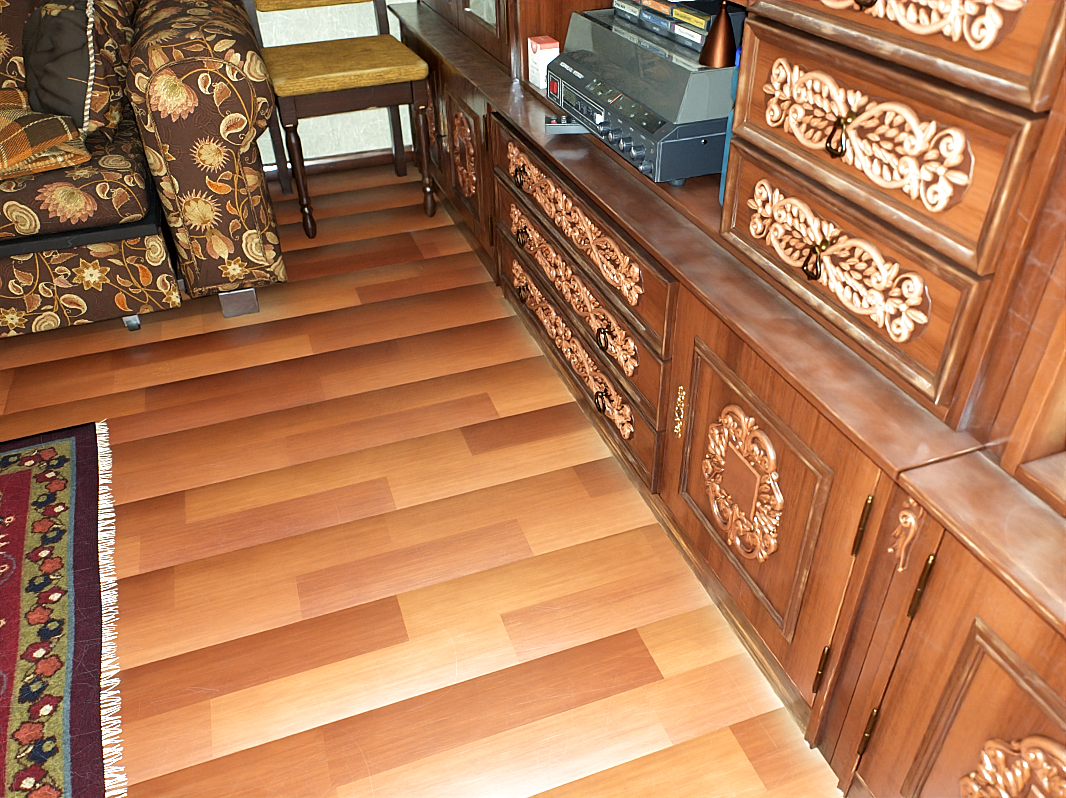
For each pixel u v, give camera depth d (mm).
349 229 2604
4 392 1914
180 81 1790
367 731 1196
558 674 1267
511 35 1922
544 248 1783
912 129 813
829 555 1011
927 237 823
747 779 1126
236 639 1333
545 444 1717
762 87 1041
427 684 1257
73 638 1332
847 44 869
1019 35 693
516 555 1467
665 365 1322
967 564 793
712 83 1463
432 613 1367
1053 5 658
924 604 864
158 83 1781
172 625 1359
